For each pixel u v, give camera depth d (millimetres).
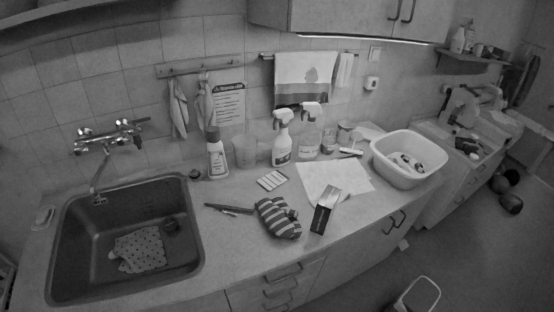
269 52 893
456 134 1518
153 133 878
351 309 1248
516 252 1411
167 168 972
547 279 1126
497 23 1509
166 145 933
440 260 1477
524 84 1944
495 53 1529
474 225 1719
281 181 925
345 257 953
